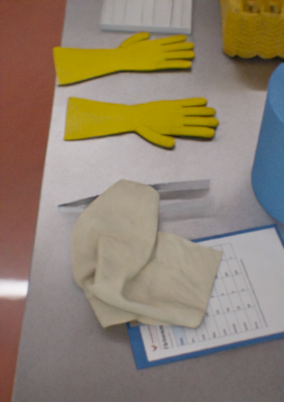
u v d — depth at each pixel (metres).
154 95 1.549
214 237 1.307
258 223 1.333
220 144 1.460
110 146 1.450
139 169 1.412
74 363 1.147
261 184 1.325
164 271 1.248
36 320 1.195
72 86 1.562
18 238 2.370
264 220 1.338
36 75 2.883
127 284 1.218
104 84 1.568
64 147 1.446
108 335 1.180
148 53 1.617
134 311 1.172
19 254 2.330
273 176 1.270
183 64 1.595
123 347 1.166
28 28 3.073
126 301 1.166
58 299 1.221
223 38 1.633
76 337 1.176
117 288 1.169
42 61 2.938
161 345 1.166
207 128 1.471
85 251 1.283
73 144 1.452
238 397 1.116
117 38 1.669
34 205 2.460
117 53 1.619
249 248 1.292
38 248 1.288
